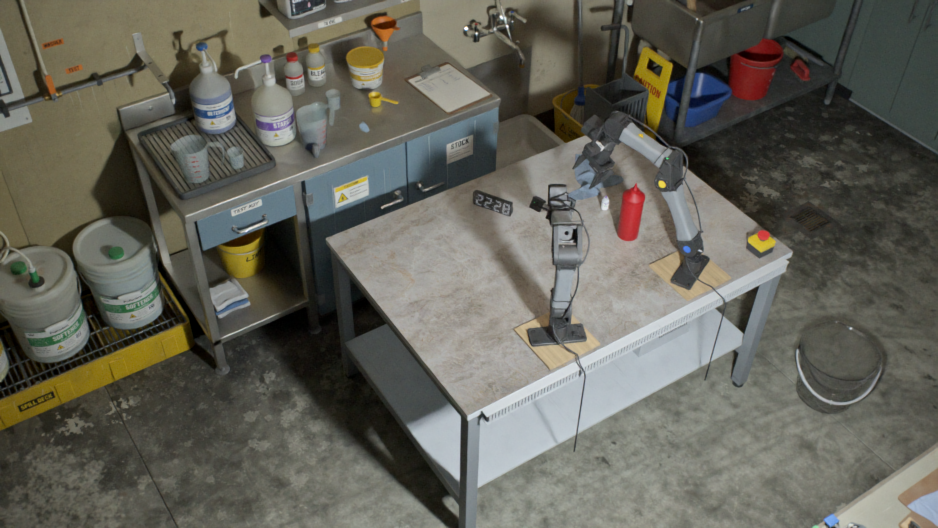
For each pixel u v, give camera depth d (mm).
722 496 3741
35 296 3727
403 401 3753
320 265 4059
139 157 3940
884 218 4902
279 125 3750
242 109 3992
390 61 4258
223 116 3798
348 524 3640
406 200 4117
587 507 3701
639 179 3904
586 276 3508
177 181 3635
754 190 5049
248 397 4059
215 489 3742
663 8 4717
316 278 4096
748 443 3918
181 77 3906
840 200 4998
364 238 3641
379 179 3957
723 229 3696
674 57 4786
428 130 3942
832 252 4721
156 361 4174
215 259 4353
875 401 4076
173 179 3643
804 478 3803
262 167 3688
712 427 3972
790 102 5615
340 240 3631
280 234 4298
